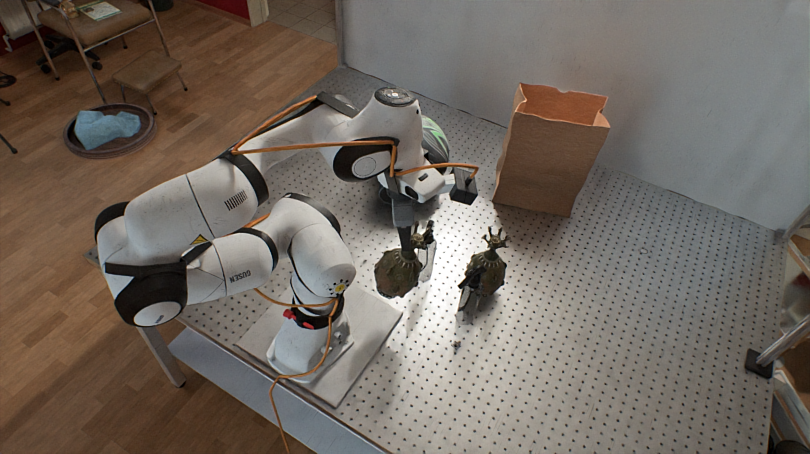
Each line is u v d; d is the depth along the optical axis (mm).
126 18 3098
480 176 1745
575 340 1340
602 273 1493
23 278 2359
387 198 1594
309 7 4289
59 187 2754
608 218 1645
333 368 1233
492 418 1197
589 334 1354
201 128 3152
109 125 2958
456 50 1835
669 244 1585
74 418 1955
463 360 1283
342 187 1672
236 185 772
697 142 1601
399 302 1387
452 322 1355
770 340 1373
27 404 1980
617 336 1355
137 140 2967
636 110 1634
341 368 1234
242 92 3428
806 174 1496
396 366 1262
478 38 1766
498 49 1753
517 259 1511
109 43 3742
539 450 1146
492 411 1200
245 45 3829
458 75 1897
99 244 814
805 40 1297
